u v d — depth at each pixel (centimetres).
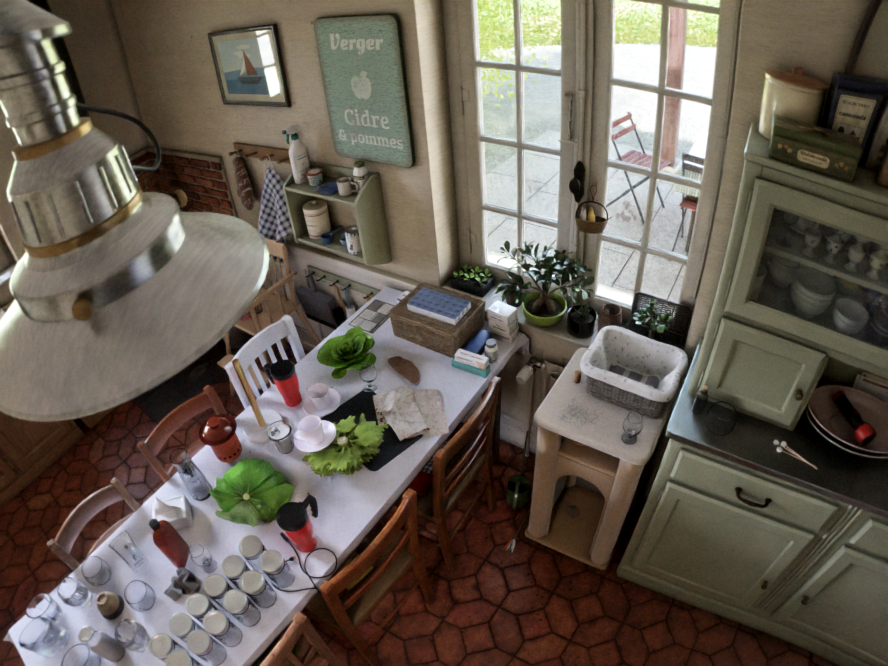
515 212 216.5
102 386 36.7
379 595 172.5
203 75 247.7
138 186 44.0
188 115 275.1
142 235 41.4
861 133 100.0
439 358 215.3
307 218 245.2
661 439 215.7
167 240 43.2
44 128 34.2
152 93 283.8
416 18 169.4
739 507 150.9
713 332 142.0
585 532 229.2
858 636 148.9
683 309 195.4
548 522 222.5
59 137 34.9
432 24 177.6
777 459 135.4
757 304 127.3
